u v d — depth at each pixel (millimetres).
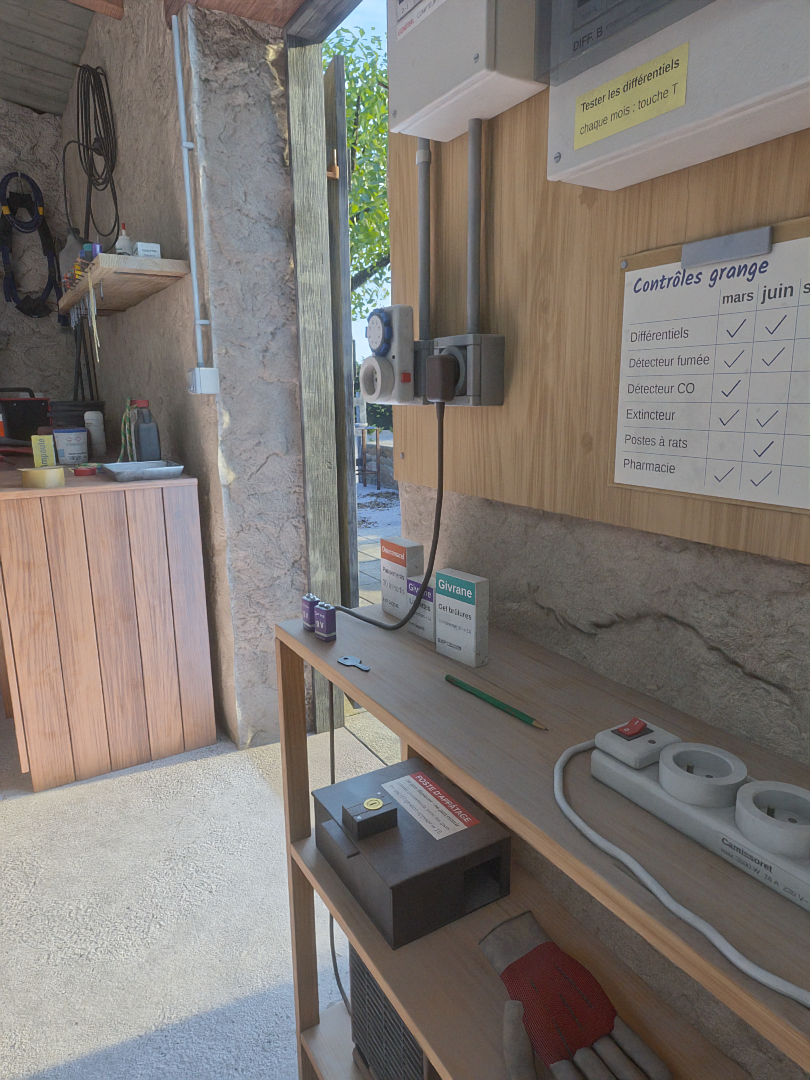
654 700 718
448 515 1015
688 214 596
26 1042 1225
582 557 793
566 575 816
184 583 2098
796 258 520
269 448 2067
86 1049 1210
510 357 816
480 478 895
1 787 2016
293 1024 1251
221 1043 1217
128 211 2615
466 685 743
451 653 833
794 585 586
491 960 753
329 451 2142
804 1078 627
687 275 600
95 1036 1234
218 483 2043
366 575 4272
